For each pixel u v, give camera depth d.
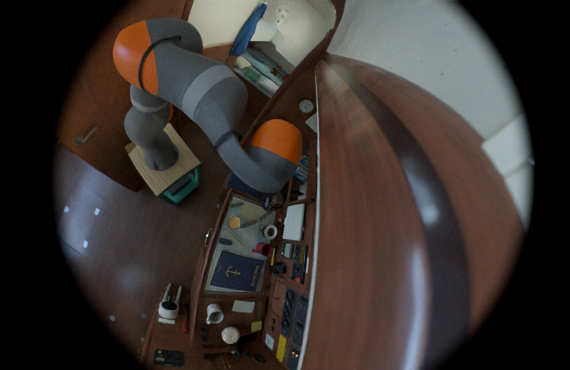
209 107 0.155
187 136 1.256
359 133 0.078
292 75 0.580
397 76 0.077
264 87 1.794
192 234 1.010
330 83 0.179
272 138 0.214
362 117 0.081
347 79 0.130
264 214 0.826
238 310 0.473
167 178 0.557
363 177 0.062
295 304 0.469
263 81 1.753
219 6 0.357
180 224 0.959
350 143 0.083
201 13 0.313
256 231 0.764
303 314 0.406
